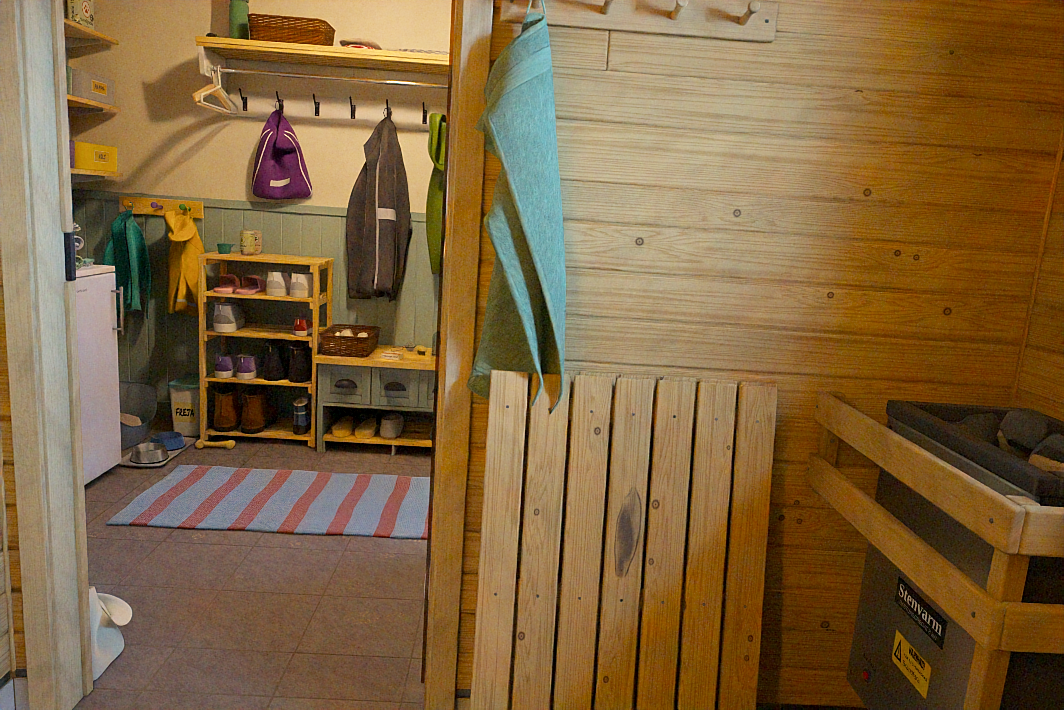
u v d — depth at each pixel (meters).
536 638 1.520
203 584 2.337
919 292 1.579
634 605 1.527
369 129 3.709
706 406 1.525
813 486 1.590
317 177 3.746
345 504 3.004
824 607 1.701
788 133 1.506
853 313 1.577
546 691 1.523
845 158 1.517
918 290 1.574
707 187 1.522
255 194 3.707
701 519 1.529
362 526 2.805
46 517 1.612
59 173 1.564
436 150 3.619
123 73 3.633
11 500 1.608
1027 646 1.010
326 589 2.359
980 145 1.519
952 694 1.231
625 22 1.442
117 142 3.692
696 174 1.516
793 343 1.586
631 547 1.524
